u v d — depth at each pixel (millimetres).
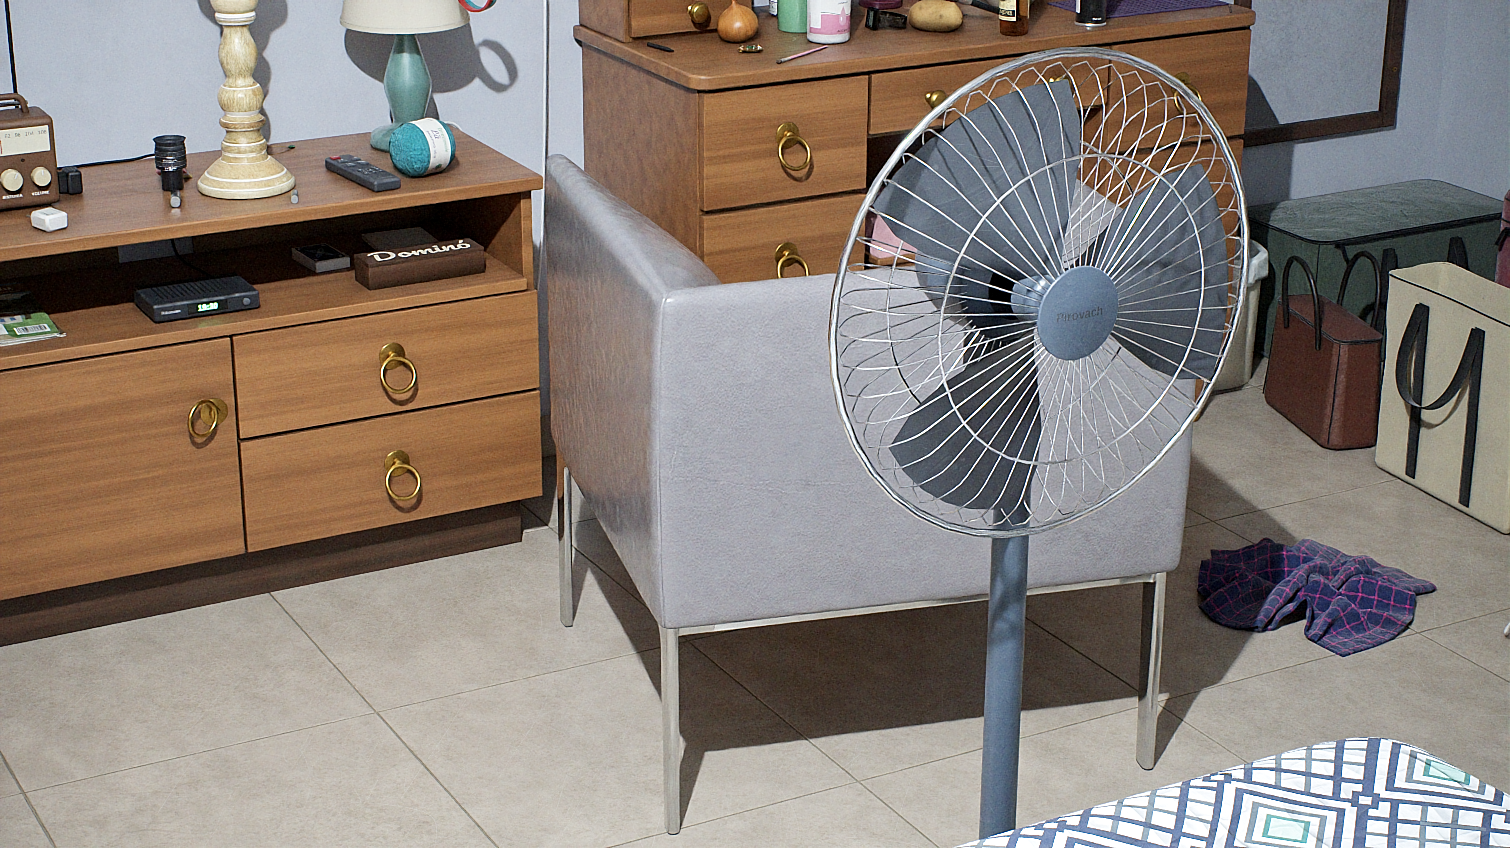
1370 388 4510
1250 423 4666
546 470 4425
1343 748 2067
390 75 3986
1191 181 2157
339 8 4055
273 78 4039
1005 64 2006
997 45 4138
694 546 3093
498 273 3956
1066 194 2058
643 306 3050
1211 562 4000
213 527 3804
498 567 4034
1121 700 3612
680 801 3331
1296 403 4634
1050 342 2061
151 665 3698
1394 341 4350
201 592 3881
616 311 3183
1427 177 5326
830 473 3106
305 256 3976
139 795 3337
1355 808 1991
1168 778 3397
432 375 3902
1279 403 4698
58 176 3745
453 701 3596
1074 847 1923
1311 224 4875
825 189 4072
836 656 3740
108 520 3719
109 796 3334
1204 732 3522
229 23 3695
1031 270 2086
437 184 3829
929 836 3249
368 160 3959
